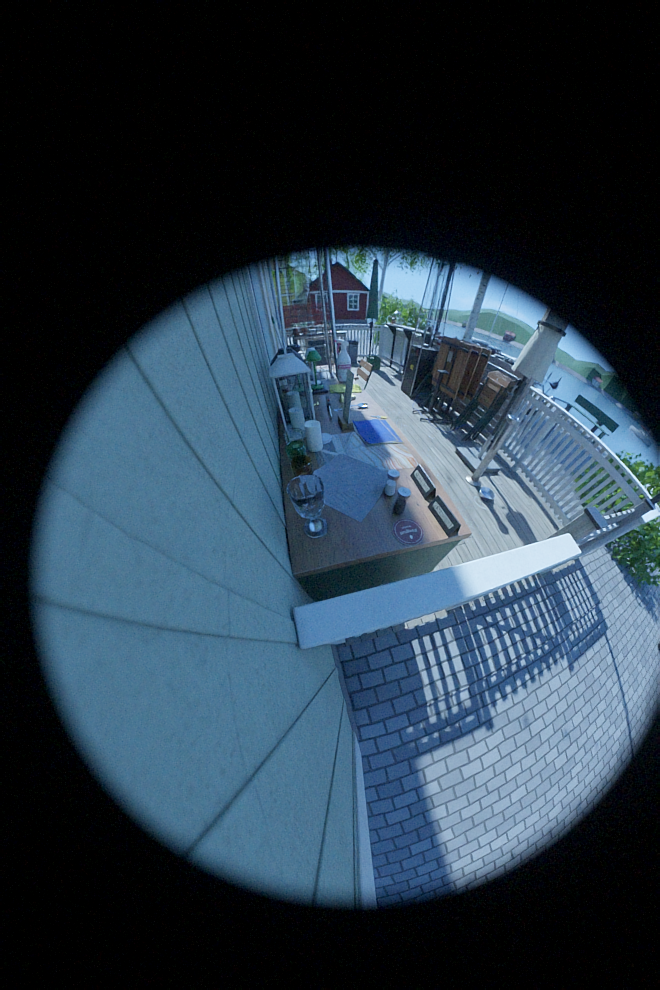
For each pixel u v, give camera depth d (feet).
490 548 5.104
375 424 2.373
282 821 0.352
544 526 5.629
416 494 1.834
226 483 0.615
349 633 1.140
